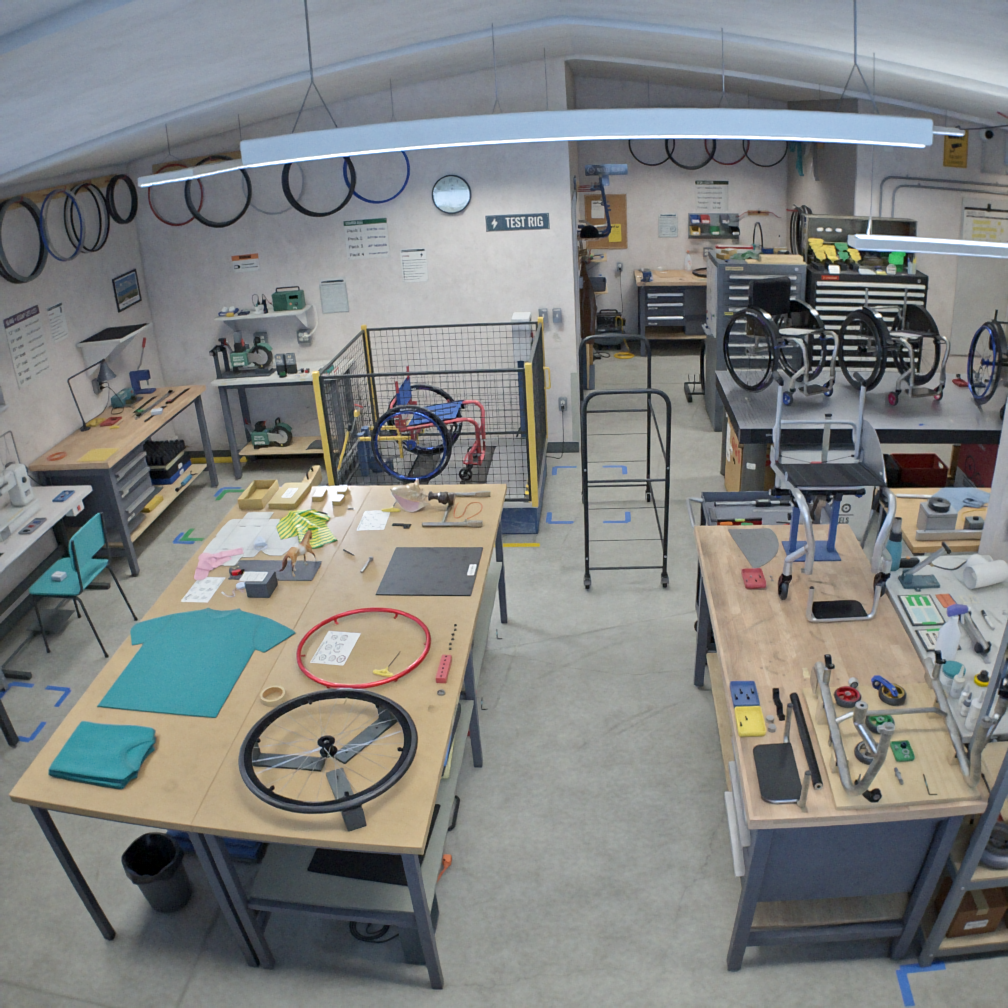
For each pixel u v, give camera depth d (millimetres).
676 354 9591
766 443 5151
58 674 4518
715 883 3058
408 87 5861
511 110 5879
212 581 3735
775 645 2990
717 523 4058
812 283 6509
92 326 5960
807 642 2989
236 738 2747
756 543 3679
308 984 2720
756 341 5608
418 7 2634
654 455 6930
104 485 5302
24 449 5161
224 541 4087
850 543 3624
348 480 6034
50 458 5258
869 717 2516
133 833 3401
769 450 5532
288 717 2845
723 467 6366
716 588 3373
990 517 3463
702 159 9098
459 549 3875
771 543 3670
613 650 4535
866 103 6234
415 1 2505
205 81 3150
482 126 1315
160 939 2879
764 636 3047
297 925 2972
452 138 1329
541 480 5966
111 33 1819
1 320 4849
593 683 4286
